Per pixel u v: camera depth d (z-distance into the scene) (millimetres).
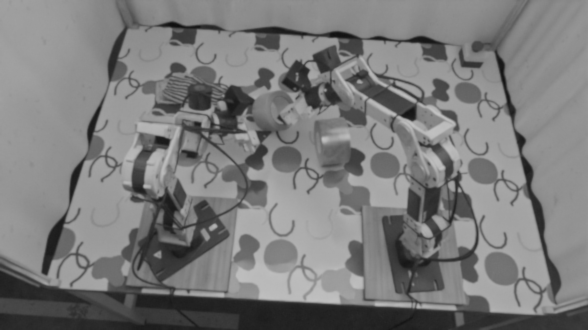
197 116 1006
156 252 1083
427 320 1800
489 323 1338
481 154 1295
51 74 1078
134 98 1345
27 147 991
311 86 1090
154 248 1088
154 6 1431
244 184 1216
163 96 1346
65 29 1102
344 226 1166
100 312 1764
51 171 1096
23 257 1004
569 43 1126
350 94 908
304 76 1032
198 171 1230
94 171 1217
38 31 1004
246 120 1322
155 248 1088
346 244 1142
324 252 1129
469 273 1117
